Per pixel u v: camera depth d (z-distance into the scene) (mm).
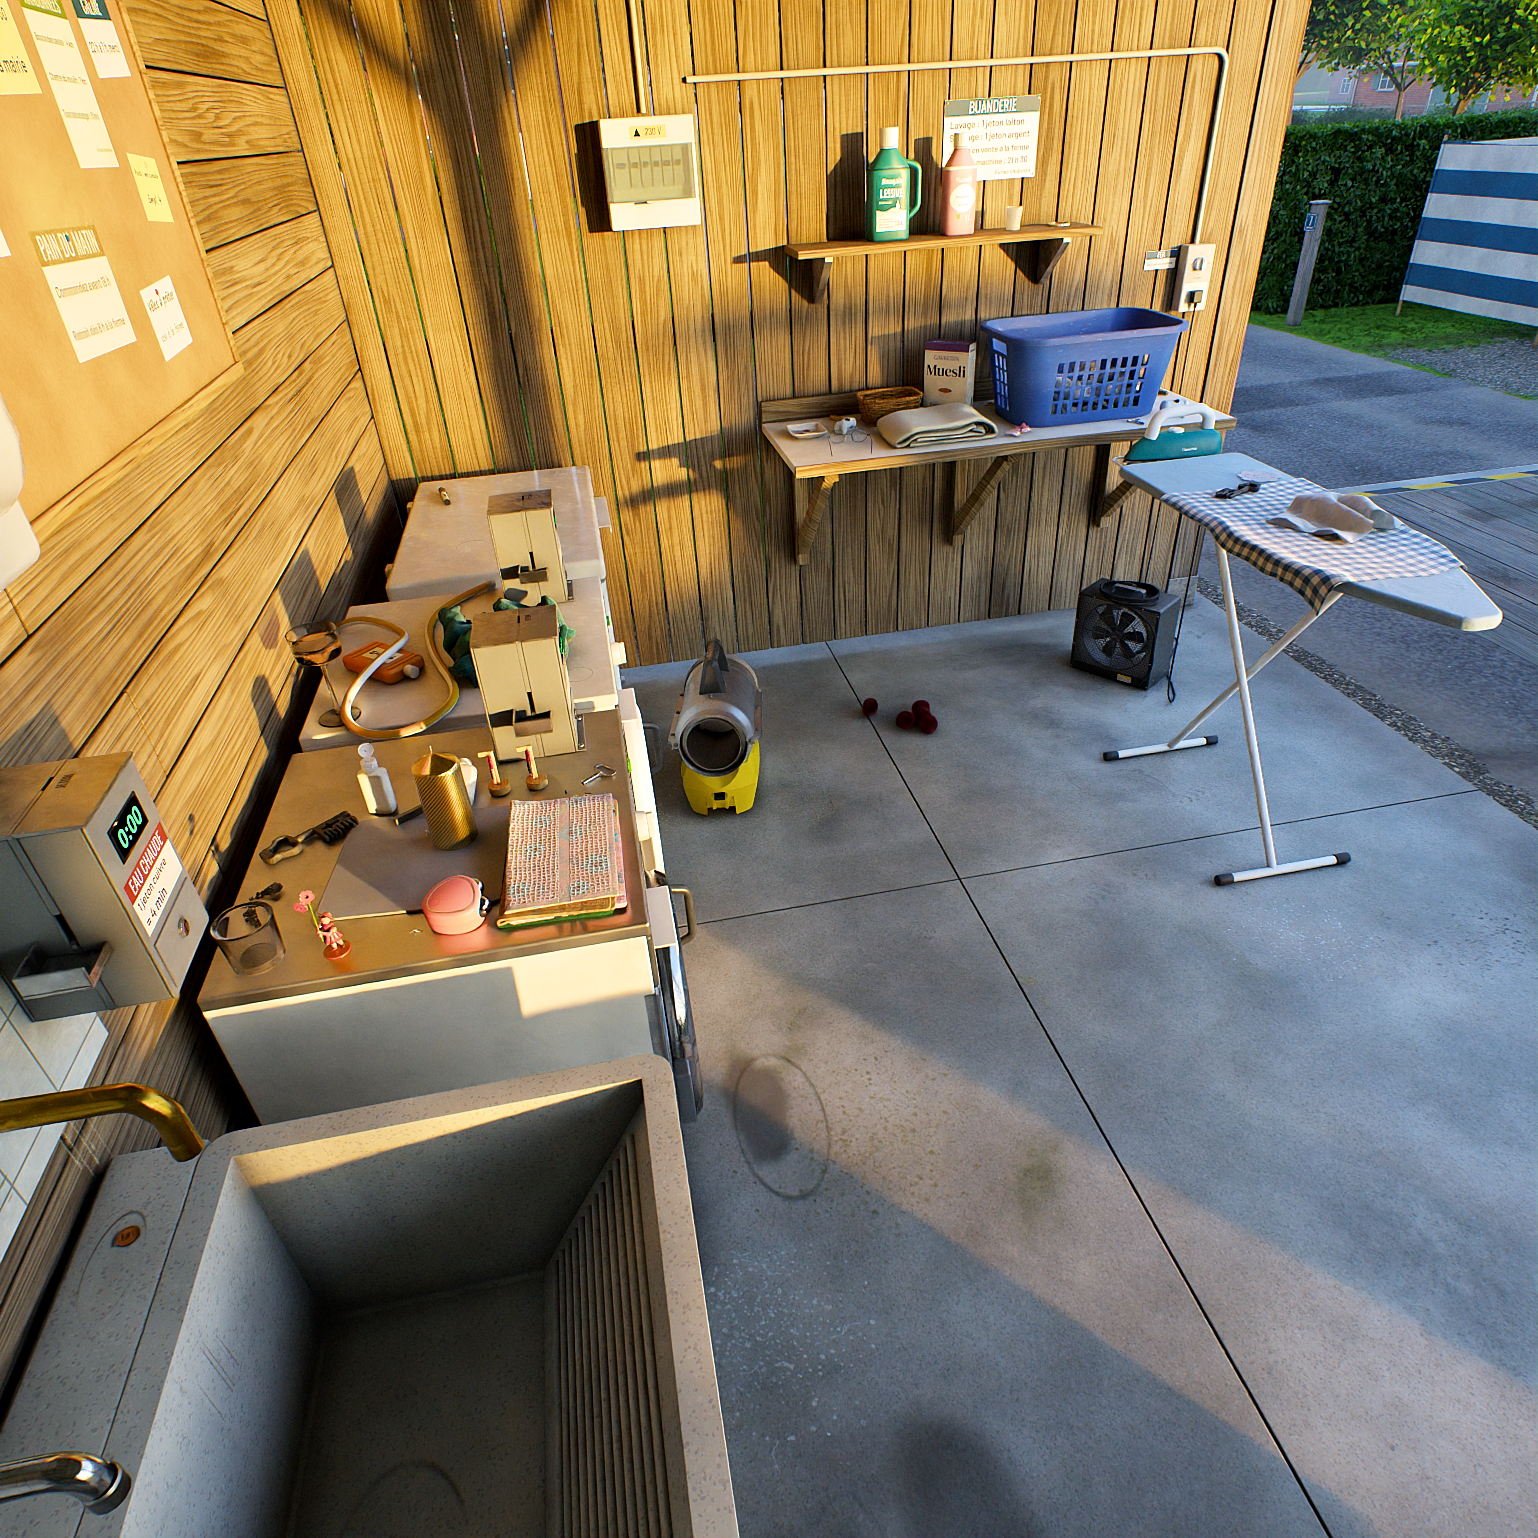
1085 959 2417
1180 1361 1643
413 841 1494
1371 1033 2185
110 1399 861
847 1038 2250
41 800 911
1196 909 2543
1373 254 8986
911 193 3036
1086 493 3689
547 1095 1108
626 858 1441
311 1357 1176
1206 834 2796
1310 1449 1527
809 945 2507
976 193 3072
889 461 2926
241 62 2243
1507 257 7551
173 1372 886
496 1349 1193
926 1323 1715
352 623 2127
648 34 2701
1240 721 3283
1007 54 2889
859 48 2812
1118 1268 1778
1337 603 3994
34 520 1107
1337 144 8345
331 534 2390
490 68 2675
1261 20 2969
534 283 2969
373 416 3082
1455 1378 1600
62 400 1212
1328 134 8291
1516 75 17129
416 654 1966
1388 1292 1718
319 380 2504
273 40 2636
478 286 2945
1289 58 3039
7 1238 899
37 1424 847
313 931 1343
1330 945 2413
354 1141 1086
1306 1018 2229
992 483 3236
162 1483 843
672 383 3197
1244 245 3314
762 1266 1815
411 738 1759
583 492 2935
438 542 2640
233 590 1711
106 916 930
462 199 2821
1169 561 3916
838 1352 1682
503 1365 1177
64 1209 1001
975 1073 2150
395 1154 1109
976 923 2542
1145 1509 1474
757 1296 1769
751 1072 2184
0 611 1047
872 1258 1817
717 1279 1799
